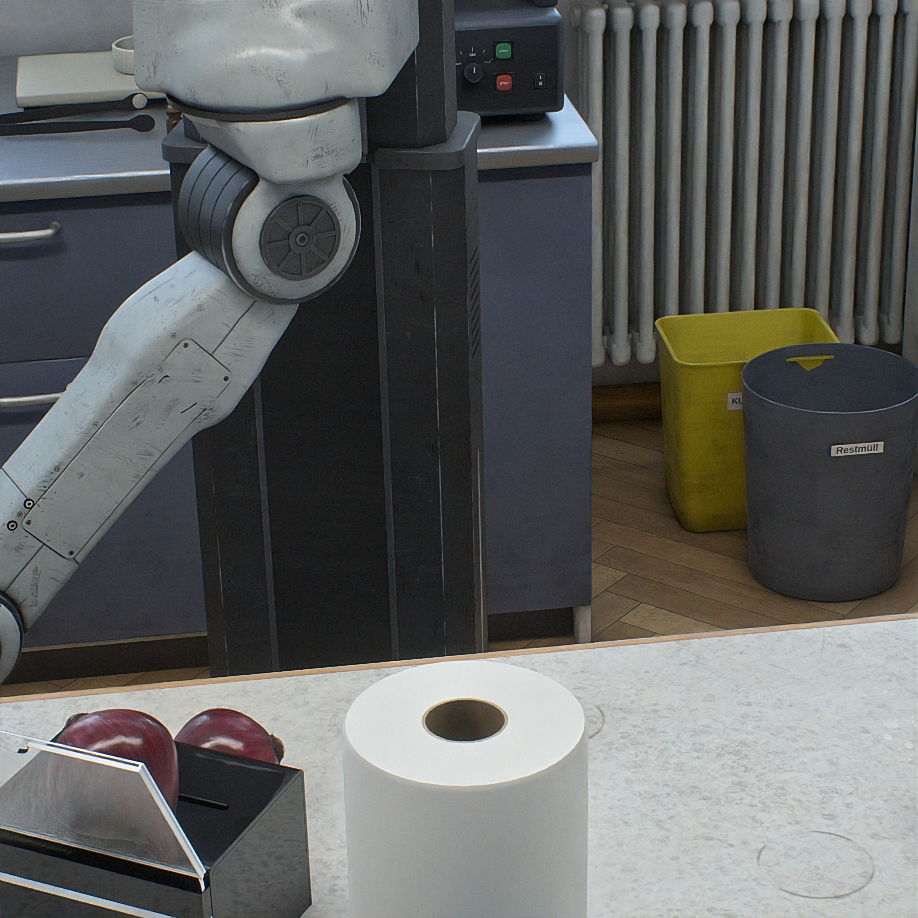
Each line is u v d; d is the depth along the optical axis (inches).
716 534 147.91
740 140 153.60
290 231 68.26
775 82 150.42
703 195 152.85
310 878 56.54
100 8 139.73
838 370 143.29
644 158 151.21
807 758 60.97
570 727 43.24
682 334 150.20
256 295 69.24
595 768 60.77
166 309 69.00
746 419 137.98
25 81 129.18
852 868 56.37
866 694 63.89
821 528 136.71
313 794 59.96
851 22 151.07
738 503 147.32
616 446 160.71
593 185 151.45
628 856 57.06
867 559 138.06
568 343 125.72
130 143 121.81
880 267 160.60
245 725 57.91
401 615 82.18
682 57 148.94
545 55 121.32
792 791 59.54
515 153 119.66
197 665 133.83
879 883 55.78
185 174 76.54
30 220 118.48
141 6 68.24
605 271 158.00
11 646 69.61
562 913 43.57
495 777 41.70
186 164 76.29
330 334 77.94
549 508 129.79
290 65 66.36
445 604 81.75
